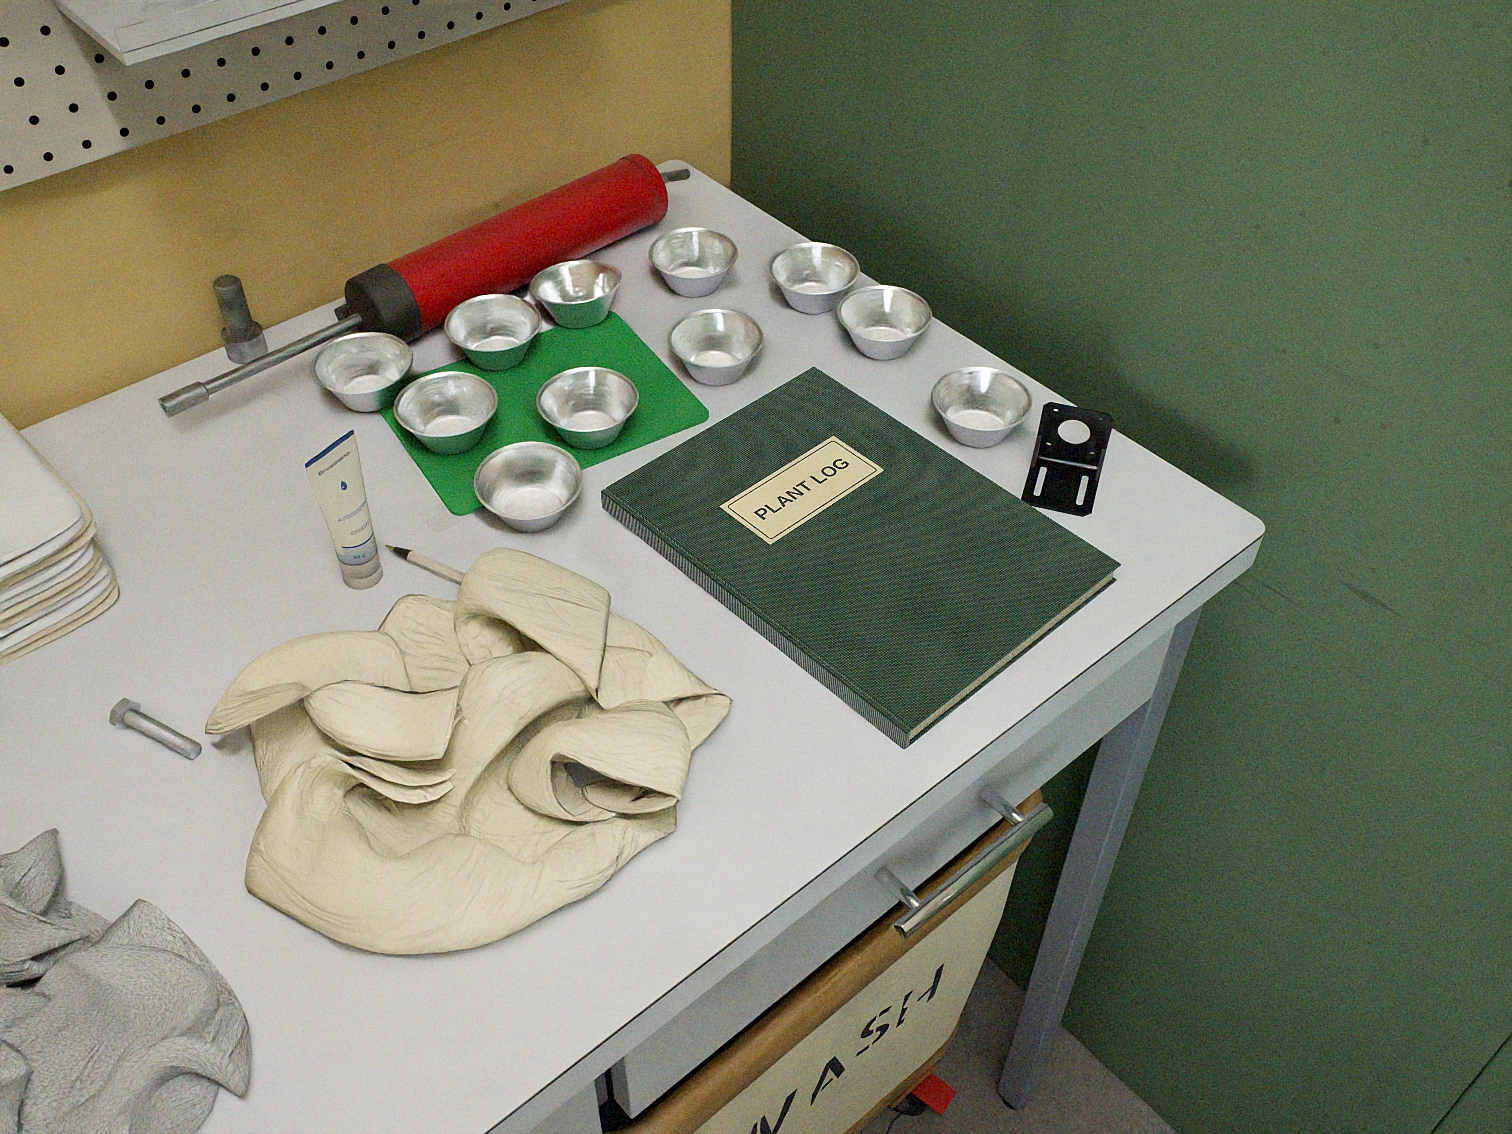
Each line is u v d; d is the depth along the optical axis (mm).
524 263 1137
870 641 883
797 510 966
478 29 1096
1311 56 882
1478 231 853
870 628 891
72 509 875
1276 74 905
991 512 967
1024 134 1085
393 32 1050
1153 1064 1571
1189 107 964
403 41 1059
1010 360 1214
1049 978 1407
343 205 1128
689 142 1340
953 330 1140
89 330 1044
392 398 1056
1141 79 983
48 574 871
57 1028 700
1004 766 947
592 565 951
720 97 1335
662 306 1159
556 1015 726
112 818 807
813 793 823
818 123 1261
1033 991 1444
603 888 777
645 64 1253
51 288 1009
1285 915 1281
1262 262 977
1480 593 969
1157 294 1059
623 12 1207
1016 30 1045
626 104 1263
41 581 869
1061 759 1019
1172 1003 1486
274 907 768
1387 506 992
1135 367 1109
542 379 1085
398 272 1083
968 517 963
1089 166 1052
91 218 1000
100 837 798
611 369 1095
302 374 1091
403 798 773
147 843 795
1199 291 1029
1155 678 1061
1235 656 1175
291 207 1098
